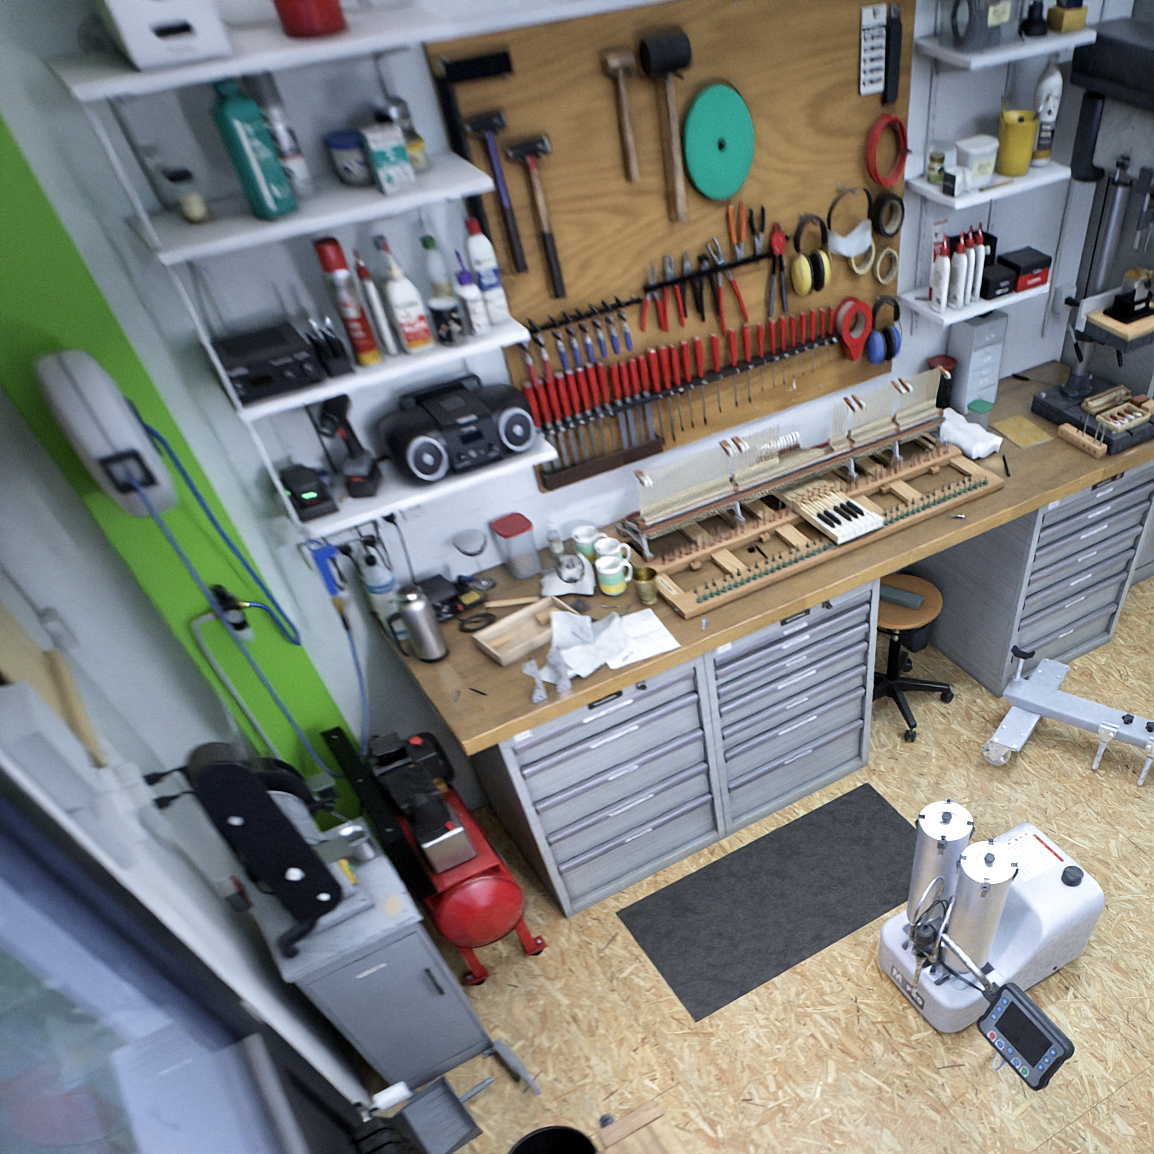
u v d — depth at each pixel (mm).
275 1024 2245
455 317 2173
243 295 2105
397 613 2511
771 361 2897
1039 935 2795
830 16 2368
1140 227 2783
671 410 2839
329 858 2085
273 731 2679
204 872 2443
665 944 3179
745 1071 2903
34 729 1512
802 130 2519
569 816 2935
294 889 2064
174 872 2141
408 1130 2801
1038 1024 2461
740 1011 3028
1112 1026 2973
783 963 3126
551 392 2589
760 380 2967
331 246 1967
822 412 3207
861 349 3033
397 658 2942
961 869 2439
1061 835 3438
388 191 1952
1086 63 2665
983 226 3060
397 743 2650
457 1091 2879
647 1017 3020
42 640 2187
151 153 1861
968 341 3205
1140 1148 2737
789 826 3478
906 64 2553
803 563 2843
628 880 3302
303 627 2704
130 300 2003
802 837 3446
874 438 3049
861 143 2632
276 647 2516
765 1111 2824
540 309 2458
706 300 2691
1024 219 3130
